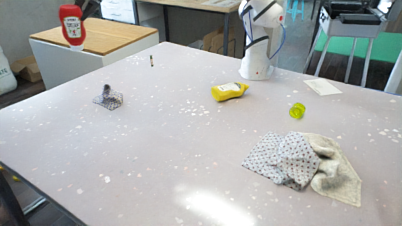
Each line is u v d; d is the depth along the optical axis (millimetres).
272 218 771
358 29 2339
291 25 5179
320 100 1314
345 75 3354
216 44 2759
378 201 823
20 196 1824
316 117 1193
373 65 3604
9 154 997
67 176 905
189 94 1365
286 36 4630
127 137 1076
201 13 3294
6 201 1347
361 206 807
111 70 1604
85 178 898
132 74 1560
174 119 1180
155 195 838
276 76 1536
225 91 1288
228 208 798
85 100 1315
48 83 2297
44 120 1176
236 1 2609
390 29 4609
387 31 4640
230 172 917
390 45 3534
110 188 862
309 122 1161
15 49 3290
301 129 1120
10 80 2976
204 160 965
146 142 1049
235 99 1323
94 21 2467
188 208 798
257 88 1418
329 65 3609
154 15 3338
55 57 2071
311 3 6779
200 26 3384
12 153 1002
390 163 957
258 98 1331
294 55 3909
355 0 2948
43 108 1256
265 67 1474
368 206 807
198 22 3372
